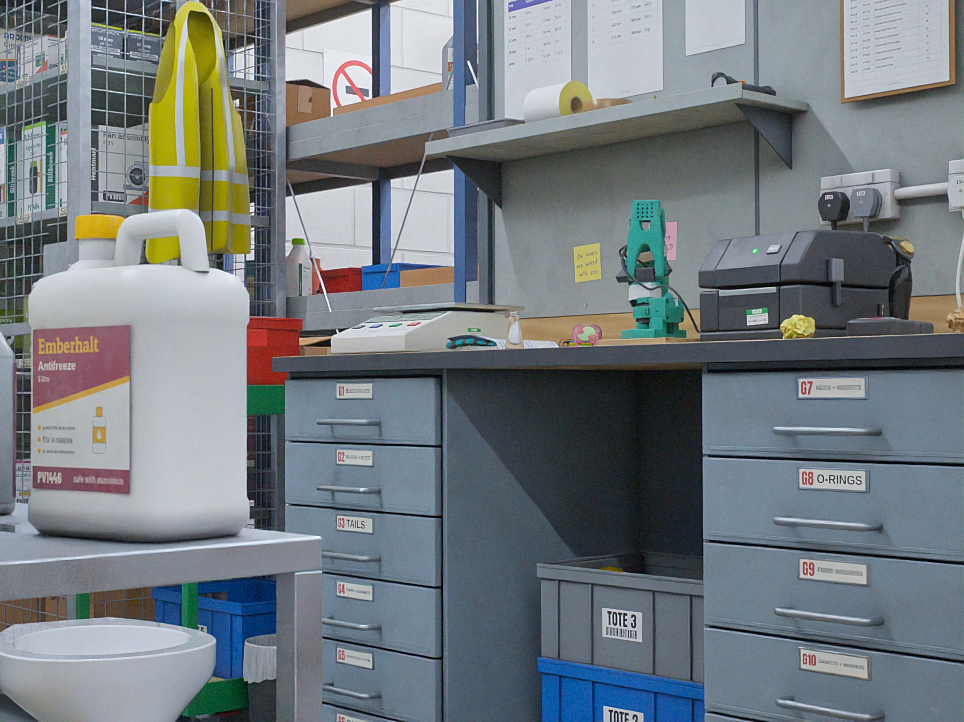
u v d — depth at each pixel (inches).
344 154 168.62
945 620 80.02
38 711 100.28
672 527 121.15
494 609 113.39
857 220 108.02
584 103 121.88
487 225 137.67
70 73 148.92
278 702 53.72
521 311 135.03
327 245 216.06
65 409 53.44
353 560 114.71
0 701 164.38
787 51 114.21
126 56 155.39
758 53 116.20
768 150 115.38
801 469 86.75
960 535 79.44
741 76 117.36
